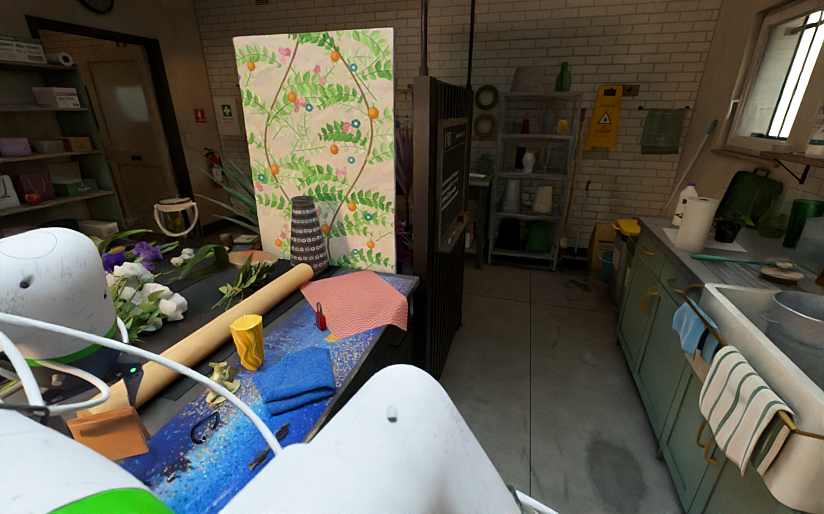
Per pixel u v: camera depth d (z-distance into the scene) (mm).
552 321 2768
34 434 219
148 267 1434
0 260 350
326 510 181
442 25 3515
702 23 2979
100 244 1570
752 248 1691
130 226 4376
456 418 276
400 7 3560
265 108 1442
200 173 4448
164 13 3812
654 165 3430
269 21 3969
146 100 3952
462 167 1945
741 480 1085
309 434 742
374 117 1331
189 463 679
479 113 3664
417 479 223
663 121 3199
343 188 1459
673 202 3384
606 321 2770
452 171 1684
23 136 2814
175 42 3962
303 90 1374
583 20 3193
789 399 882
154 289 1133
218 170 4538
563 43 3293
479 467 266
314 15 3814
